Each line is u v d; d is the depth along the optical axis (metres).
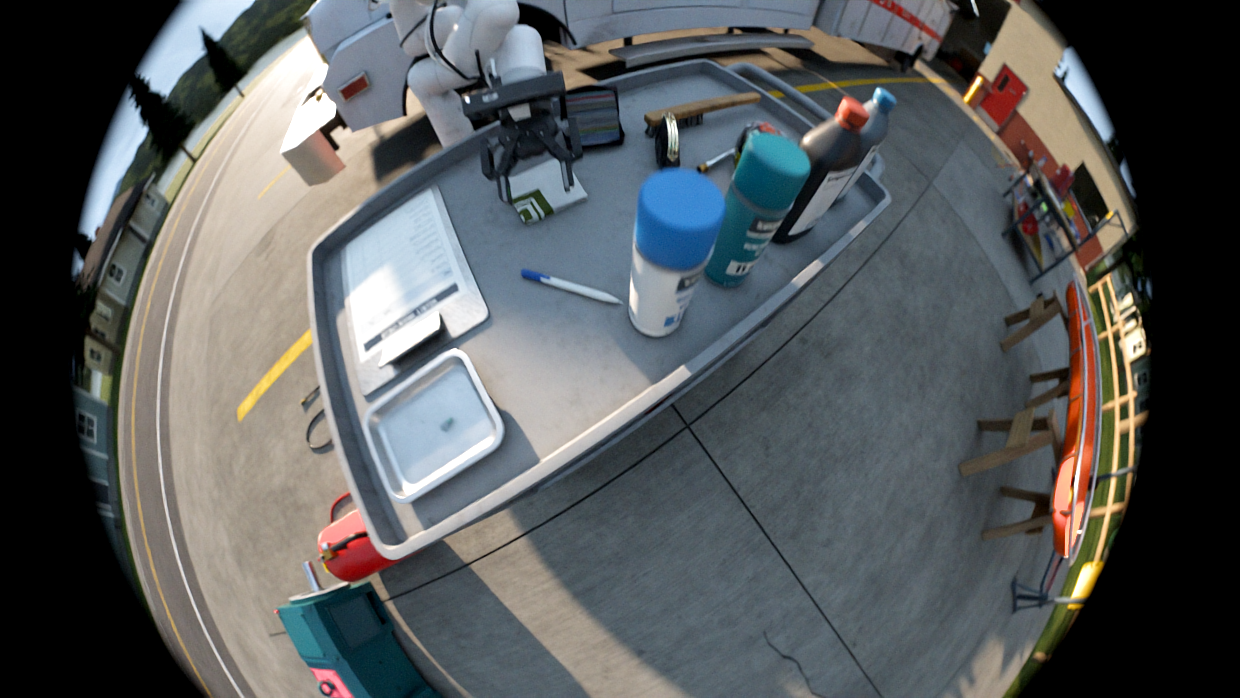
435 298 0.402
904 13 1.405
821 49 2.622
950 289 1.292
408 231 0.449
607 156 0.493
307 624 0.444
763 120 0.544
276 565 0.796
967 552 0.730
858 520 0.927
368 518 0.267
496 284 0.410
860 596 0.793
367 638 0.615
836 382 1.138
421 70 0.461
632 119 0.534
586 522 0.996
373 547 0.717
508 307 0.398
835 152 0.261
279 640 0.569
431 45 0.417
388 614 0.810
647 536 0.974
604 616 0.864
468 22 0.248
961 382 1.086
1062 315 0.574
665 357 0.371
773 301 0.349
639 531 0.981
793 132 0.533
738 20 1.474
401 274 0.419
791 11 1.483
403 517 0.304
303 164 0.854
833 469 1.015
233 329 1.318
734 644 0.789
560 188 0.462
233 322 1.340
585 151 0.500
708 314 0.388
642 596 0.892
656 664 0.776
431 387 0.358
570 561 0.945
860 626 0.729
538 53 0.337
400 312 0.396
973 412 1.018
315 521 0.934
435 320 0.377
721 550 0.941
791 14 1.515
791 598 0.841
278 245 1.555
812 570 0.876
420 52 0.428
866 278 1.311
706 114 0.544
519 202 0.451
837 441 1.053
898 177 1.633
